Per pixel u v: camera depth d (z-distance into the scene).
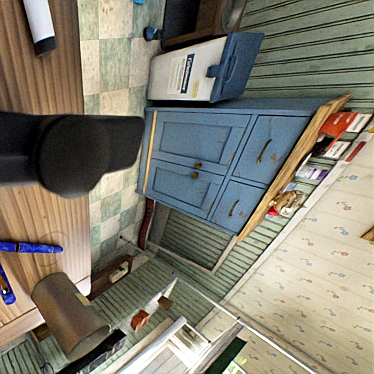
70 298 0.257
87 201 0.252
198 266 1.644
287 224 0.991
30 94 0.151
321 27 0.636
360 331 0.876
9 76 0.137
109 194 1.382
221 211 0.981
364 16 0.551
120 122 0.067
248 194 0.836
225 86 0.775
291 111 0.606
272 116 0.655
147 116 1.137
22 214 0.212
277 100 0.775
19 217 0.212
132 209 1.637
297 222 0.948
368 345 0.864
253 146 0.746
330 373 1.043
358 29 0.571
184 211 1.191
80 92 0.170
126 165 0.081
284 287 1.133
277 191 0.785
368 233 0.739
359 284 0.826
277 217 1.029
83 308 0.244
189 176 1.071
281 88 0.805
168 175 1.193
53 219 0.239
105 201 1.400
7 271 0.247
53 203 0.226
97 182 0.057
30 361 1.495
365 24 0.555
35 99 0.155
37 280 0.288
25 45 0.131
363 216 0.742
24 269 0.261
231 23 0.786
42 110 0.163
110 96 0.969
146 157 1.285
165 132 1.081
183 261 1.820
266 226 1.097
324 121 0.597
